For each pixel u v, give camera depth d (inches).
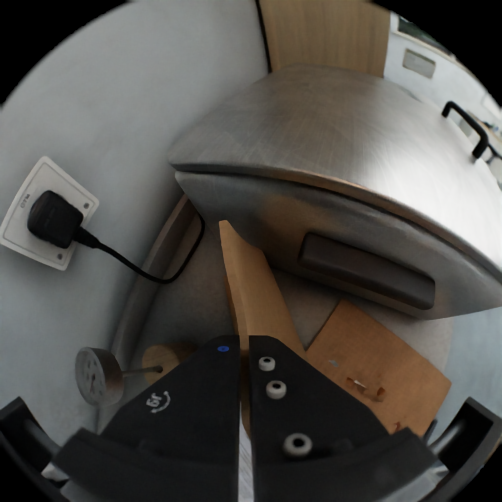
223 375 2.17
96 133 4.06
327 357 7.48
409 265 3.69
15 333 2.70
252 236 6.44
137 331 9.51
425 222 2.39
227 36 5.07
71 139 3.19
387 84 5.24
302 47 7.55
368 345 7.23
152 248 9.62
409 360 6.36
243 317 3.12
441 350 6.01
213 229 7.24
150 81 4.44
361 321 7.69
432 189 2.39
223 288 9.72
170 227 9.87
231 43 5.90
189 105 7.58
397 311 7.52
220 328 9.08
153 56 3.33
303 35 5.92
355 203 3.21
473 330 26.03
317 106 3.97
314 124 3.56
